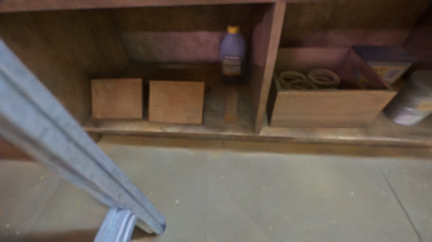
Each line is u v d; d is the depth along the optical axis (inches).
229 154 24.69
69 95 22.10
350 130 21.51
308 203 19.80
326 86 23.63
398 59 23.57
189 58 33.56
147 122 24.13
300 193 20.60
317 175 21.95
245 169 23.03
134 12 28.43
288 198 20.28
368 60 23.67
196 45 31.58
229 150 25.13
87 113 24.95
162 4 12.26
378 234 17.49
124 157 25.15
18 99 5.86
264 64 15.56
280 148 24.92
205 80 30.16
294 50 24.84
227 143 25.96
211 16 27.89
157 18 28.80
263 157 24.09
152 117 23.69
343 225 18.17
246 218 19.11
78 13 22.94
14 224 19.74
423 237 17.10
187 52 32.70
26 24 17.29
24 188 22.64
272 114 20.80
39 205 21.07
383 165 22.39
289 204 19.84
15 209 20.88
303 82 23.67
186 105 23.05
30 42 17.69
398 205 19.17
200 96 22.77
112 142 27.10
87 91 24.82
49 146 6.59
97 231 18.90
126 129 23.44
